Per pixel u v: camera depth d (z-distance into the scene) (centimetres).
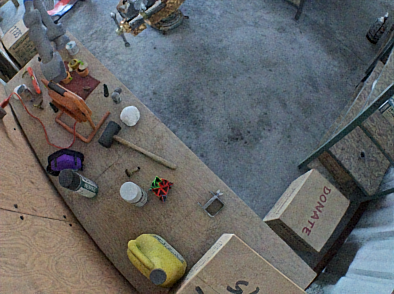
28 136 104.5
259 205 180.5
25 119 107.7
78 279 57.0
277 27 237.4
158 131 102.3
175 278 67.9
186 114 206.3
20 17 274.6
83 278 59.9
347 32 237.8
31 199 68.7
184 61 224.1
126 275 84.3
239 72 218.2
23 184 70.5
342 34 236.2
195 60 224.0
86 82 112.0
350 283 110.6
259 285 59.0
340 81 213.8
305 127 199.0
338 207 136.0
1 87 115.9
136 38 237.0
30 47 226.9
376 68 161.0
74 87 111.5
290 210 137.7
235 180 187.4
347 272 127.6
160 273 58.8
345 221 171.6
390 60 116.2
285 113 203.7
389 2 272.4
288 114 203.3
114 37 239.6
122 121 101.2
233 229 88.8
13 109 110.4
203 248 87.0
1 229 42.2
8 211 50.5
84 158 99.8
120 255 86.9
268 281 59.2
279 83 213.6
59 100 87.4
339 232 169.1
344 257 143.4
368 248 123.1
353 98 194.0
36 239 54.0
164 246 73.8
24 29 208.9
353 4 259.4
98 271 72.3
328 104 205.6
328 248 165.8
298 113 203.4
